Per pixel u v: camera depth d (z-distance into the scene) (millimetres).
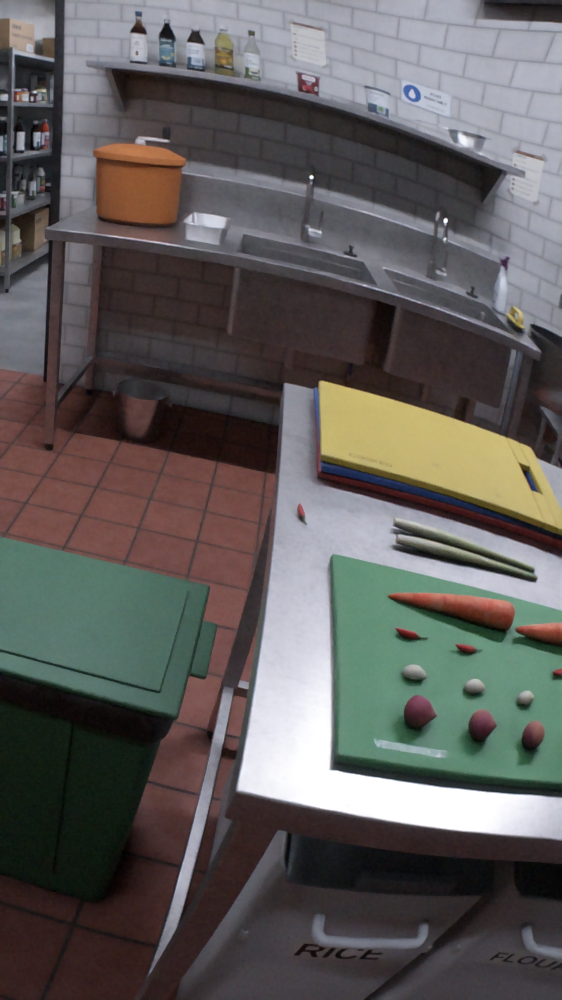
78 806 1116
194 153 2539
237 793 521
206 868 1367
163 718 921
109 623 1044
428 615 668
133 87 2451
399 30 1778
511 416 1995
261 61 2158
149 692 938
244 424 3077
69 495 2549
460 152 1784
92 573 1140
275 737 563
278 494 882
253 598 1395
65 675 963
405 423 1008
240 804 526
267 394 2949
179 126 2490
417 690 582
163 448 2859
